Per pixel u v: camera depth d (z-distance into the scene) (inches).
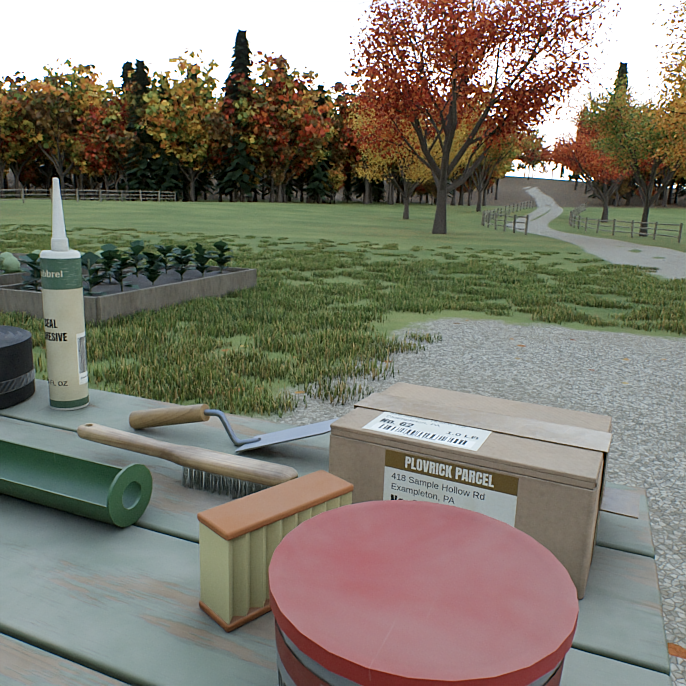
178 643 16.11
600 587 19.12
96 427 26.83
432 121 1220.52
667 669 15.85
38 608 17.31
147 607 17.50
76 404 33.67
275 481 23.00
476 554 13.32
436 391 25.54
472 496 19.37
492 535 14.13
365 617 11.16
